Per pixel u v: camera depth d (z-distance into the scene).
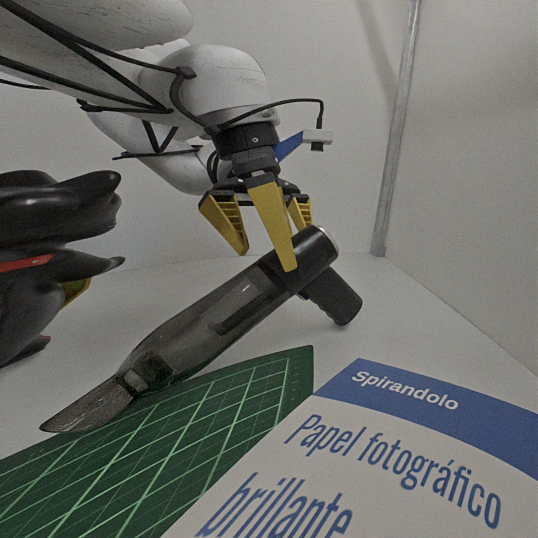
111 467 0.335
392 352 0.440
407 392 0.336
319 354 0.428
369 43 1.077
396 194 1.008
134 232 0.815
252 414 0.345
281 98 0.945
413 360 0.426
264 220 0.406
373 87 1.071
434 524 0.244
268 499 0.260
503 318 0.492
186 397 0.381
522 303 0.464
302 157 0.957
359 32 1.065
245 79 0.440
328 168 0.987
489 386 0.389
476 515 0.250
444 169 0.754
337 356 0.424
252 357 0.429
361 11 1.074
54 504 0.325
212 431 0.337
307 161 0.962
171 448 0.333
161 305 0.604
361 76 1.056
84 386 0.442
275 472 0.272
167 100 0.430
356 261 0.900
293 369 0.397
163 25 0.390
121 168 0.813
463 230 0.633
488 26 0.694
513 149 0.543
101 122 0.552
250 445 0.317
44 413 0.419
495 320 0.507
